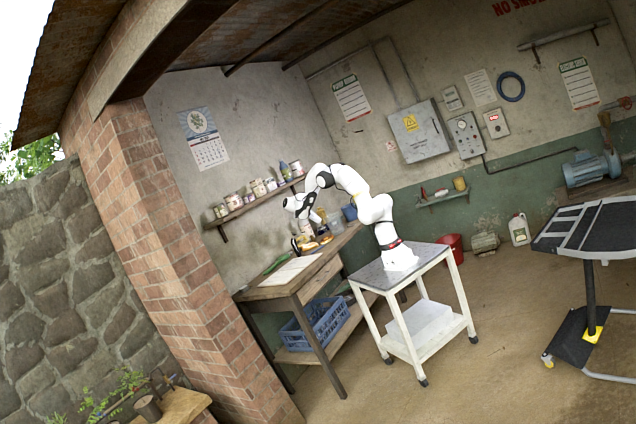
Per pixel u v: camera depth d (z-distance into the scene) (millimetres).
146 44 1167
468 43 2671
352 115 3498
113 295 1863
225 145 2556
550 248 1270
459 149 2966
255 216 2634
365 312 2185
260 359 1881
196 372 1981
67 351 1513
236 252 2415
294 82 3437
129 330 1890
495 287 2532
